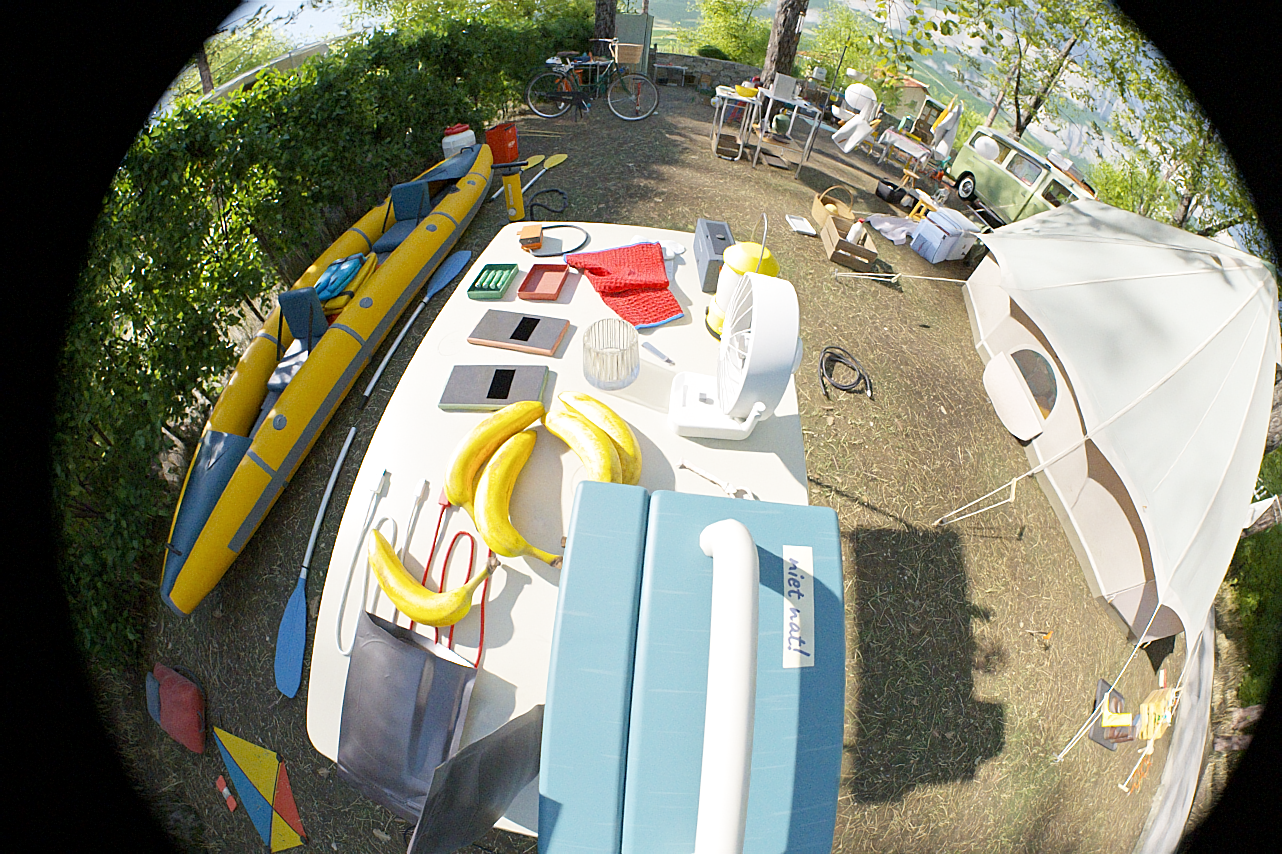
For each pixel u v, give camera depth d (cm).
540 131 283.7
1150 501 81.3
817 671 17.5
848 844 69.3
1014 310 155.6
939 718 90.9
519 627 32.9
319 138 99.2
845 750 85.4
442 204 149.5
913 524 124.9
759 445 46.3
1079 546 128.3
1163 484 76.2
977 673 99.1
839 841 70.0
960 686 96.6
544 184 215.3
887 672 98.4
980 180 428.0
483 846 58.9
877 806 75.6
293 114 68.3
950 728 88.6
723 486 42.2
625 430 40.8
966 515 130.7
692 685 16.6
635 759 14.5
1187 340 59.4
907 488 131.7
